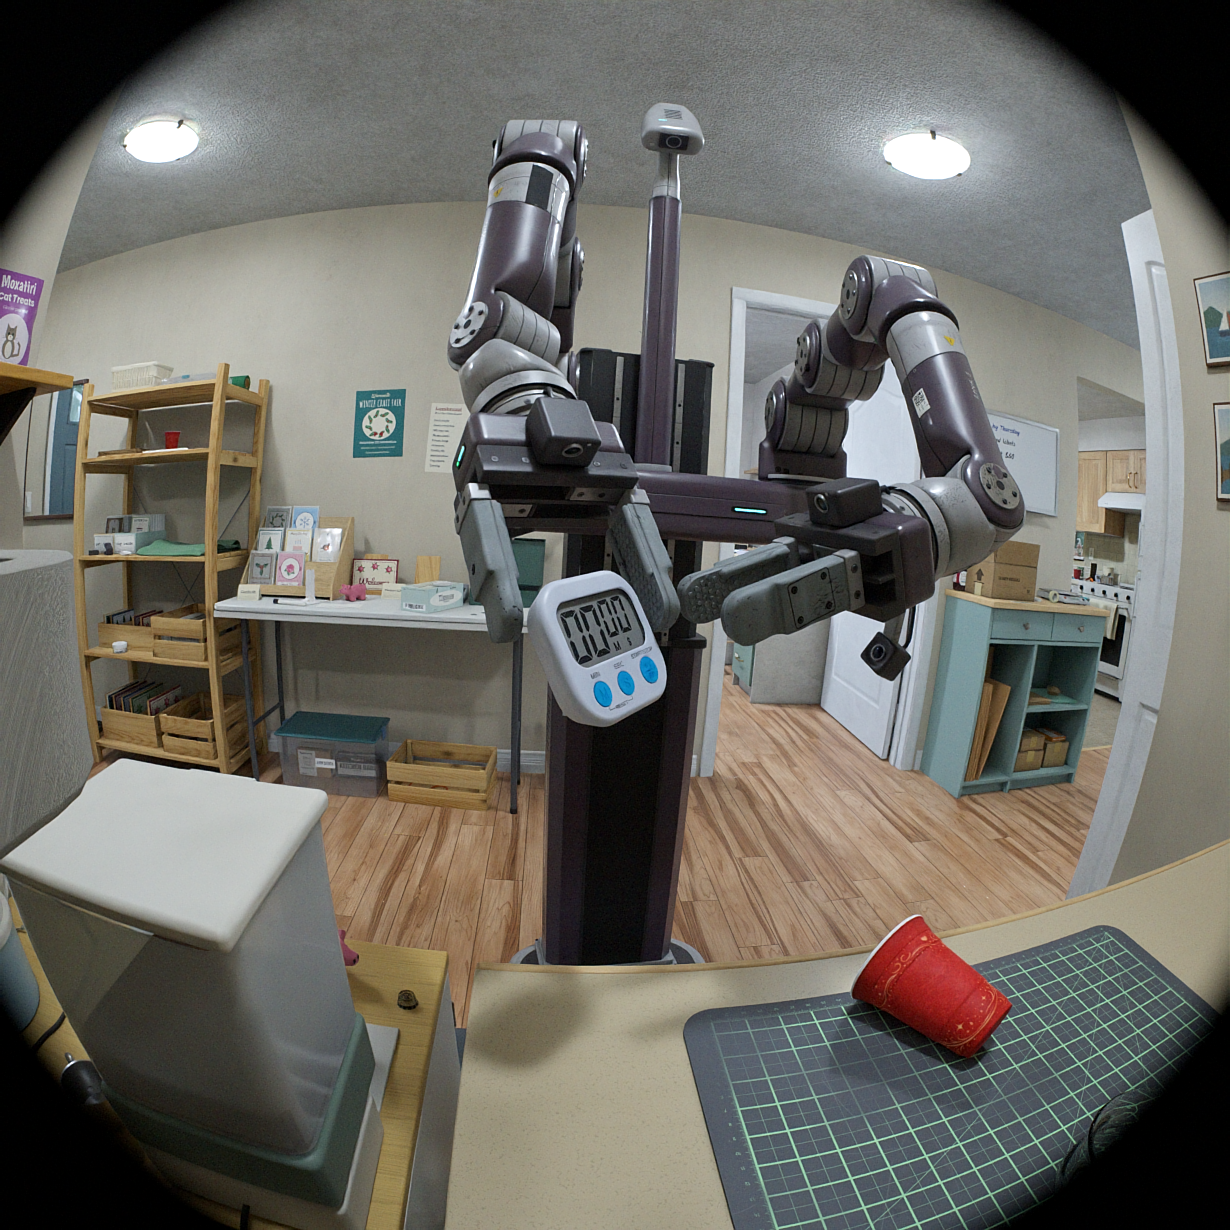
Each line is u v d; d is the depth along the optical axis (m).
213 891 0.262
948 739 2.694
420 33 1.143
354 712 2.670
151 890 0.246
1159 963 0.364
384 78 1.350
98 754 2.153
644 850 1.116
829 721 3.693
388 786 2.336
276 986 0.283
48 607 0.123
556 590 0.314
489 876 1.906
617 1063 0.360
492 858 2.019
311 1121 0.282
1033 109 1.103
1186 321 0.728
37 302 0.540
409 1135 0.432
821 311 2.545
